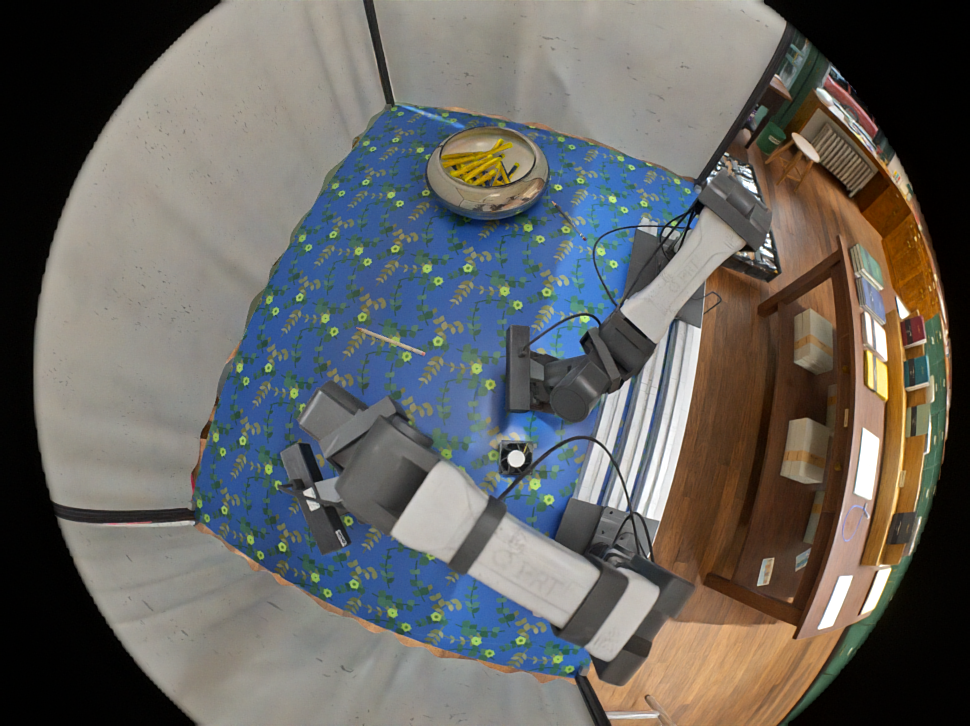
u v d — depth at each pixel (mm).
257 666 332
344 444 283
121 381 413
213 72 332
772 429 1396
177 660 214
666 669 1316
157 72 185
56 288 197
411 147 889
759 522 1294
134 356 443
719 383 1677
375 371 739
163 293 474
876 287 933
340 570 641
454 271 794
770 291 1820
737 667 1278
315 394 296
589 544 615
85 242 244
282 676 343
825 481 1328
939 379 967
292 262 800
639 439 674
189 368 614
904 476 638
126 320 405
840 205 2122
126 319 405
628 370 477
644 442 673
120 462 426
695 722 1180
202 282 581
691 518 1518
